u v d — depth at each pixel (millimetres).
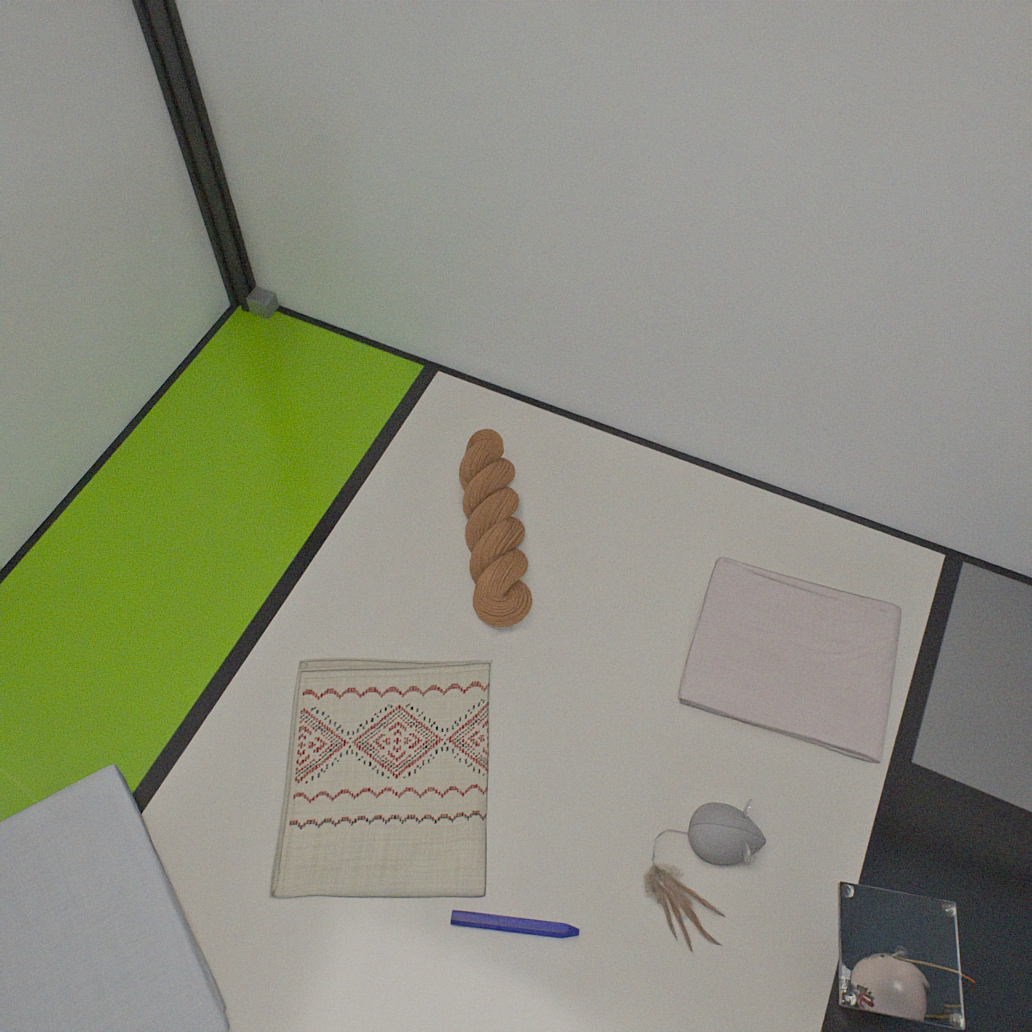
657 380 1197
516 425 1300
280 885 984
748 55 850
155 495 1232
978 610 1168
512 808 1035
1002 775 1065
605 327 1166
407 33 975
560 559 1194
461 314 1255
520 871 1002
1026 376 980
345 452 1272
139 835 993
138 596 1158
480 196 1093
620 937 972
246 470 1255
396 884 985
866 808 1043
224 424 1292
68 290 1111
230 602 1156
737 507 1238
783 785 1053
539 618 1152
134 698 1092
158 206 1196
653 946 968
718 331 1097
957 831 1033
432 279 1228
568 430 1297
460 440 1286
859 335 1023
